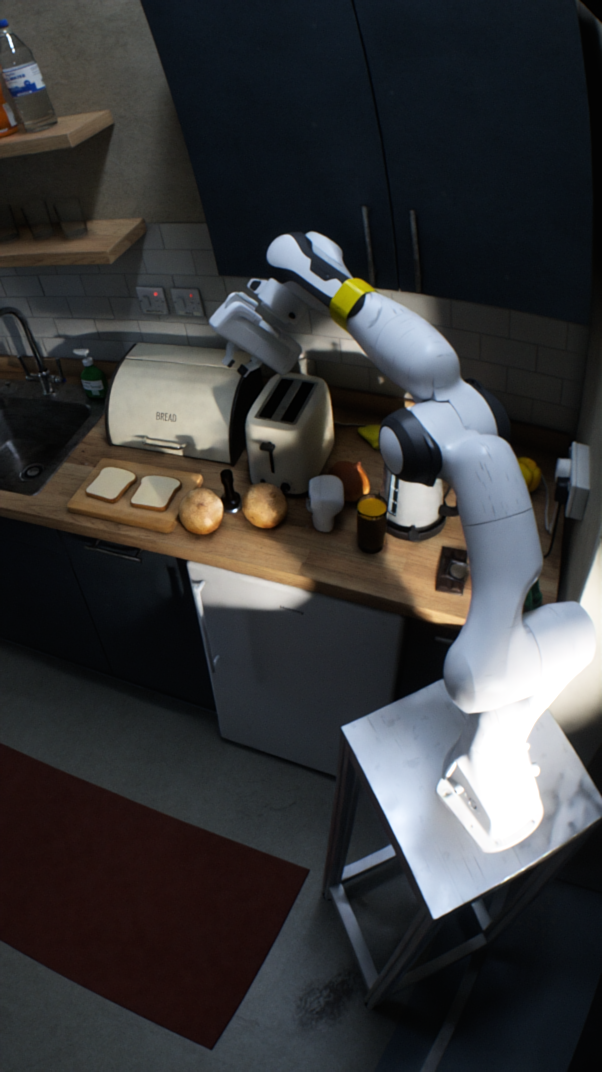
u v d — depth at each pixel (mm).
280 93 996
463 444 798
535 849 890
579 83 617
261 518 1562
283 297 1176
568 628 742
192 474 1783
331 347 1685
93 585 2094
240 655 1850
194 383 1792
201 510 1608
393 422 866
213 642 1881
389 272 1147
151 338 2039
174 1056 1655
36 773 2449
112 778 2342
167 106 1424
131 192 1687
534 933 1447
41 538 2068
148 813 2205
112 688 2586
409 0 707
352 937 1583
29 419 2389
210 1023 1683
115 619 2164
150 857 2100
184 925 1913
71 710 2584
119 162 1631
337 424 1758
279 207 1190
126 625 2152
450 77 774
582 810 886
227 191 1230
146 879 2055
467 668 787
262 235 1263
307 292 1082
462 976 1475
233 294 1194
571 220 810
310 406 1548
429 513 1381
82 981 1898
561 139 717
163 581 1876
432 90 815
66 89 1526
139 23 1271
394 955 1170
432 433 830
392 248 1104
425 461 837
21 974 1978
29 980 1956
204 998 1740
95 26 1333
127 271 1897
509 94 725
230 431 1730
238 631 1778
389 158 969
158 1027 1731
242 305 1197
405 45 780
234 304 1200
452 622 1283
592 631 735
